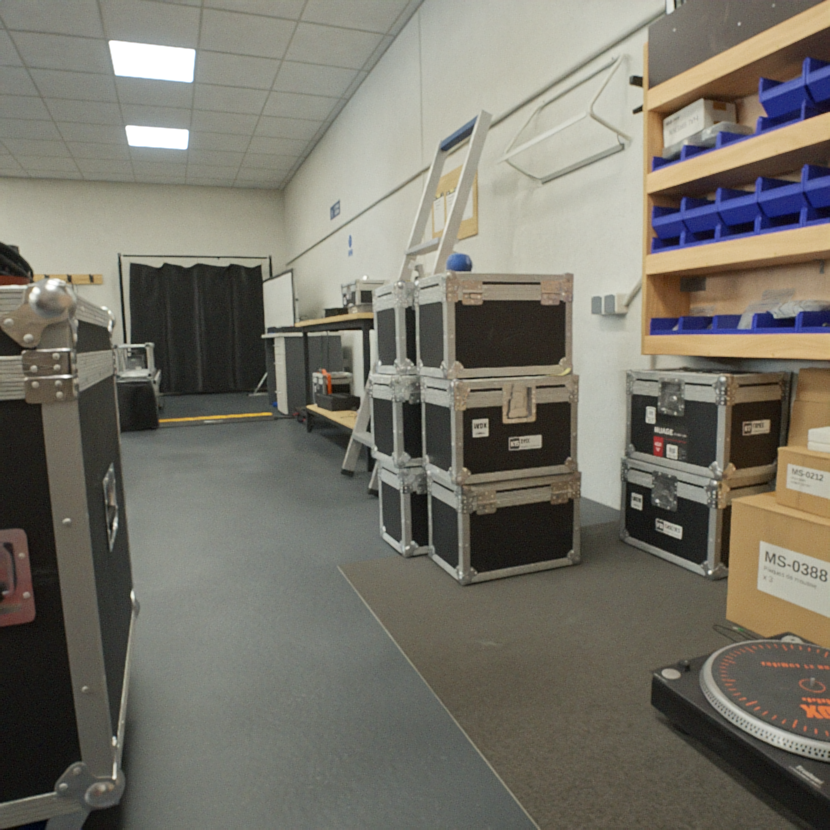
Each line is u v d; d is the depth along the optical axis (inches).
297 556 76.37
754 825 31.94
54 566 26.43
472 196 129.56
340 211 227.61
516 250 115.73
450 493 66.99
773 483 66.50
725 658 40.94
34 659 26.49
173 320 308.73
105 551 33.43
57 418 25.83
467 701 44.57
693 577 66.02
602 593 62.72
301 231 294.51
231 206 323.19
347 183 217.03
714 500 63.82
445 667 49.35
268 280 290.27
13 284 27.13
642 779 35.91
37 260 293.20
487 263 126.53
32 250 291.95
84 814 29.64
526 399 66.03
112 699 30.88
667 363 82.13
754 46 57.85
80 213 297.77
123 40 160.17
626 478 76.30
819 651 41.24
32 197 289.43
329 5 147.19
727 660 40.67
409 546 74.27
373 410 79.77
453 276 61.95
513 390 65.36
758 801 33.64
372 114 187.21
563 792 35.12
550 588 64.38
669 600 60.51
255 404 262.62
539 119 105.60
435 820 33.54
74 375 26.46
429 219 152.43
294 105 211.58
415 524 74.43
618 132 84.14
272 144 253.62
